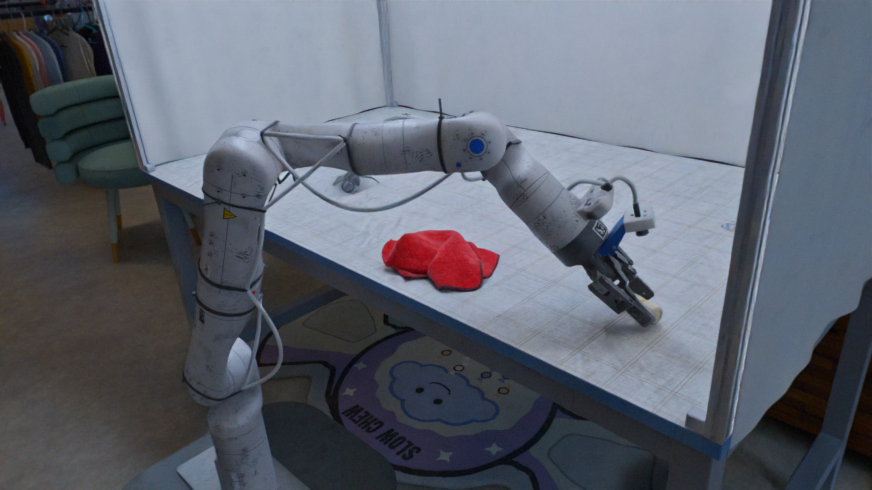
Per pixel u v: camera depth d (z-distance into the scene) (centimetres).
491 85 180.8
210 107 171.4
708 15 132.3
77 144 295.5
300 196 136.8
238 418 109.5
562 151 155.0
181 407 194.1
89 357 222.4
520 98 174.3
